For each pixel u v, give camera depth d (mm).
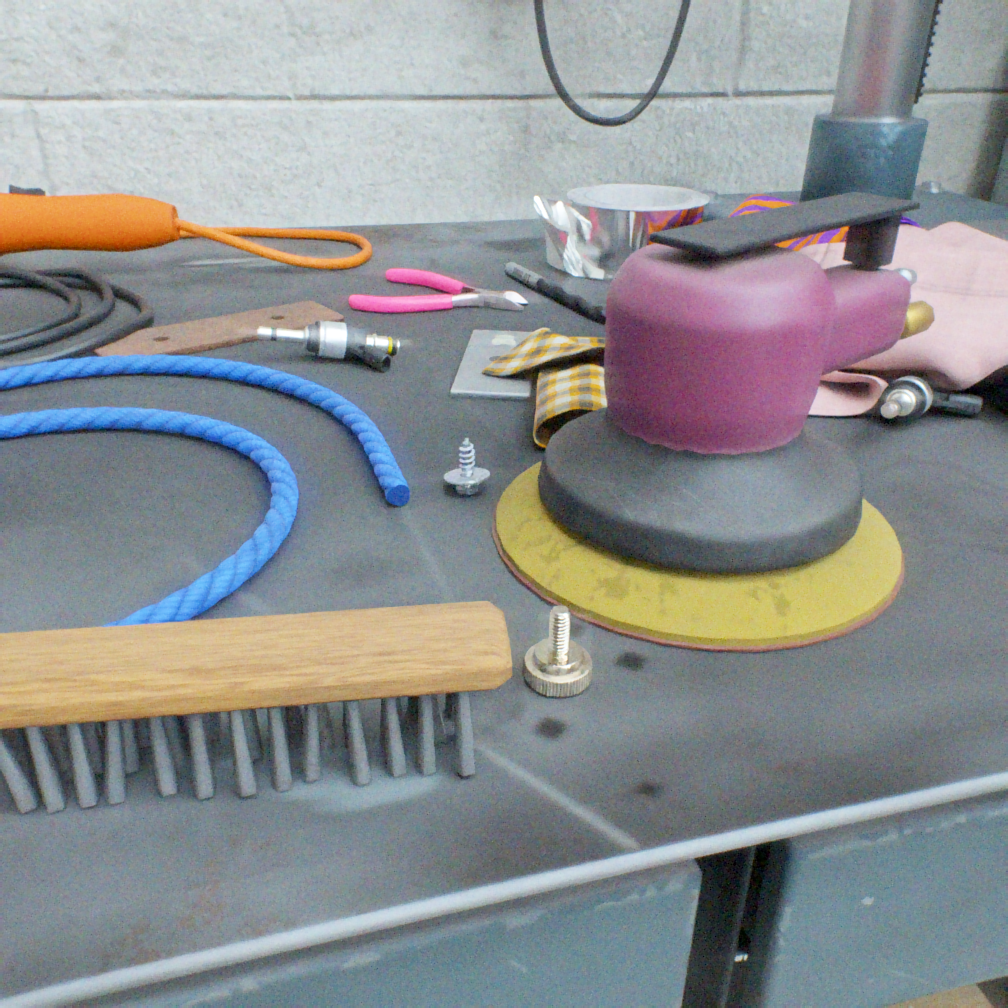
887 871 306
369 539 336
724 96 863
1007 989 1137
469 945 266
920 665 276
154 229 632
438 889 204
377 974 261
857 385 473
